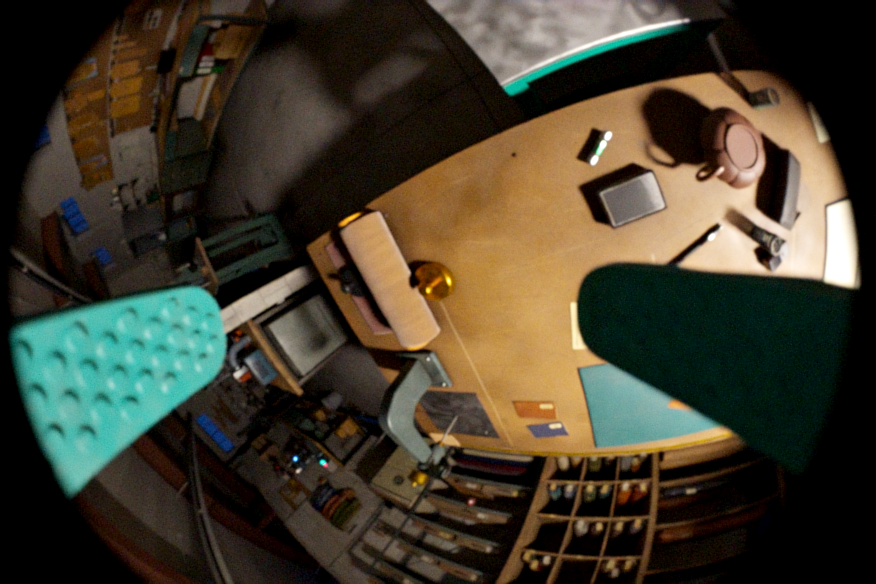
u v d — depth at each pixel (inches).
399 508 80.81
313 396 171.37
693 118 6.12
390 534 68.40
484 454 81.85
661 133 7.70
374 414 125.70
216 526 53.93
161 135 45.56
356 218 17.47
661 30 4.51
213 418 183.43
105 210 60.86
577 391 17.59
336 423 131.81
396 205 17.63
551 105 25.50
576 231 12.75
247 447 201.46
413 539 64.08
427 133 45.44
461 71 35.63
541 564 31.47
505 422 23.63
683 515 26.58
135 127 42.60
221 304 70.41
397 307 18.72
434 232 17.26
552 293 15.20
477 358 20.99
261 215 89.43
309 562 83.26
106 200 56.82
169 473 54.20
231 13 25.80
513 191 13.46
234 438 193.80
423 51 35.72
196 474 68.48
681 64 15.41
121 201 66.26
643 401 14.71
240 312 52.82
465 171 14.19
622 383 15.16
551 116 10.32
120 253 105.25
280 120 60.93
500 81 10.82
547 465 59.80
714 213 7.70
